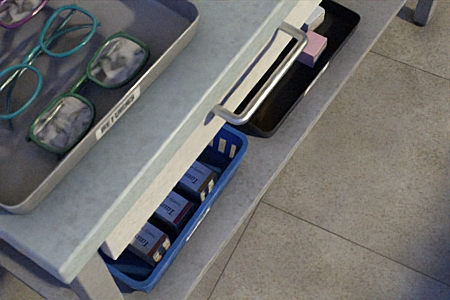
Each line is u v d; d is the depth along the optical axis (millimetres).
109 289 848
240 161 1187
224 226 1216
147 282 1083
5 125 662
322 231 1525
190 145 789
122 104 644
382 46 1731
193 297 1472
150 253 1151
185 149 783
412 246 1503
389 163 1591
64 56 677
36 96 658
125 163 643
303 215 1543
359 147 1612
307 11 894
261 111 1311
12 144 653
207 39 700
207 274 1493
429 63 1704
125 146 651
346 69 1348
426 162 1588
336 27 1388
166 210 1184
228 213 1226
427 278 1471
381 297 1457
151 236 1164
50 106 650
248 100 1322
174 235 1209
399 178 1574
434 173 1576
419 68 1699
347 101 1667
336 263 1493
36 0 706
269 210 1552
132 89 643
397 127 1631
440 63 1703
